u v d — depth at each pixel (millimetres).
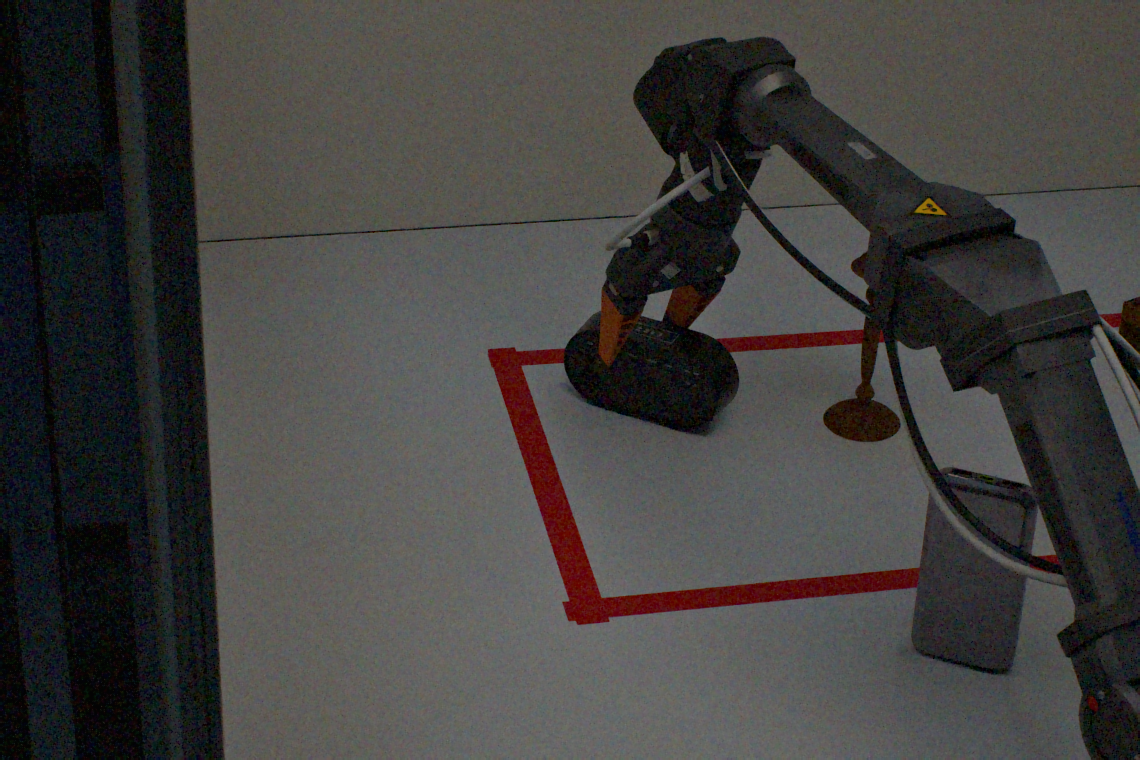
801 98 1657
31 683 2493
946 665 1657
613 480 1836
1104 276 2133
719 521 1795
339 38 2063
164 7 1021
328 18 2052
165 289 1082
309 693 1610
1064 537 1432
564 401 1930
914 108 2199
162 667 1381
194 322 1093
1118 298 2100
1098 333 1452
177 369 1109
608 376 1906
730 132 1714
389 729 1581
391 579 1721
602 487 1828
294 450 1857
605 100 2138
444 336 2010
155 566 1369
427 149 2130
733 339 2020
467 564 1739
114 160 2217
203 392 1112
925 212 1527
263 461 1843
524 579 1726
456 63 2094
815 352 2007
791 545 1771
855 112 2190
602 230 2177
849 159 1582
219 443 1862
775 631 1683
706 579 1733
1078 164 2262
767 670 1646
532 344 2003
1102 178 2274
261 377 1946
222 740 1215
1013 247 1499
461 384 1946
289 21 2047
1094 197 2263
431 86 2101
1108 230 2207
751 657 1658
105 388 3304
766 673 1643
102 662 2671
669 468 1853
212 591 1168
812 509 1812
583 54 2112
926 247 1533
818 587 1728
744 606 1707
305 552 1745
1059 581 1460
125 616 2822
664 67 1769
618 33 2108
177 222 1072
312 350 1984
